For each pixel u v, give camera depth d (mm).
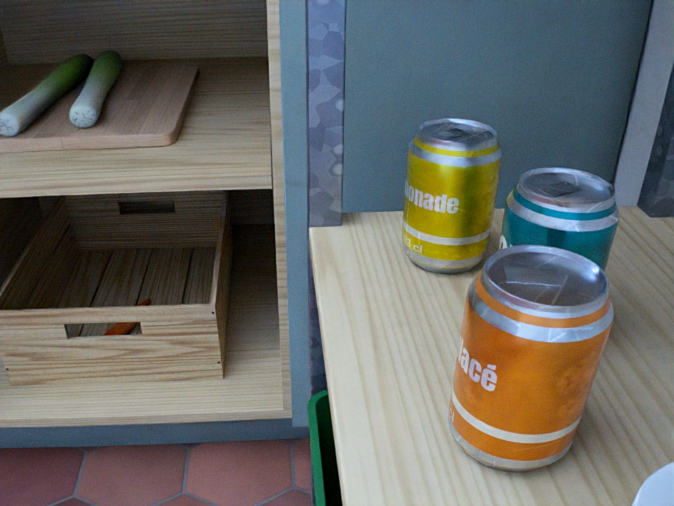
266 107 908
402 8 598
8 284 909
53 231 1111
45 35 1121
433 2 597
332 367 405
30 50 1132
